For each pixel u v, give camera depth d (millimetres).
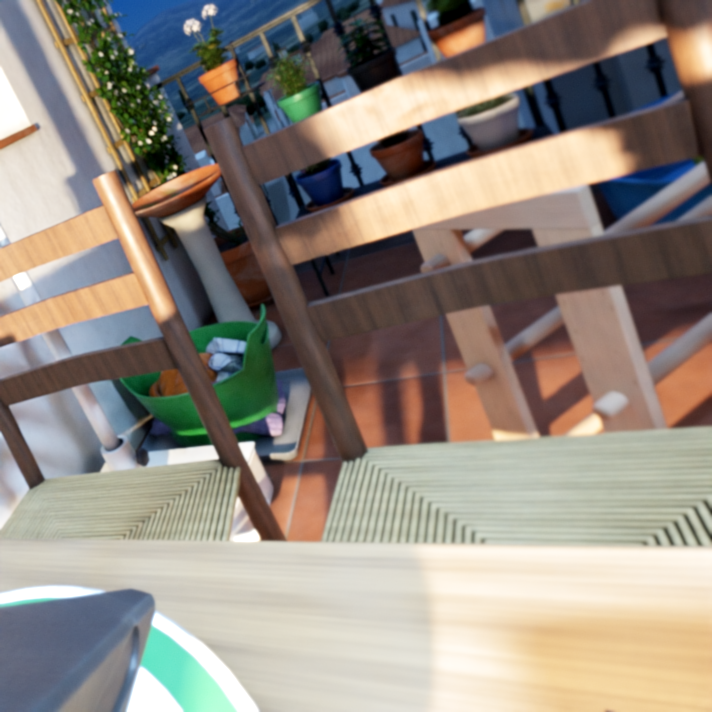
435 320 1680
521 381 1315
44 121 1949
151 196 2127
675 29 451
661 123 478
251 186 670
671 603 181
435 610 213
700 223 485
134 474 916
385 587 230
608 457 557
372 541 604
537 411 1220
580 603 193
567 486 552
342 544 258
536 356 1361
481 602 208
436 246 914
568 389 1232
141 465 1292
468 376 950
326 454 1410
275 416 1571
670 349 800
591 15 479
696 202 1365
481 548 226
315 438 1480
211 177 1822
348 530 627
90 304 866
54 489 992
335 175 1991
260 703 214
